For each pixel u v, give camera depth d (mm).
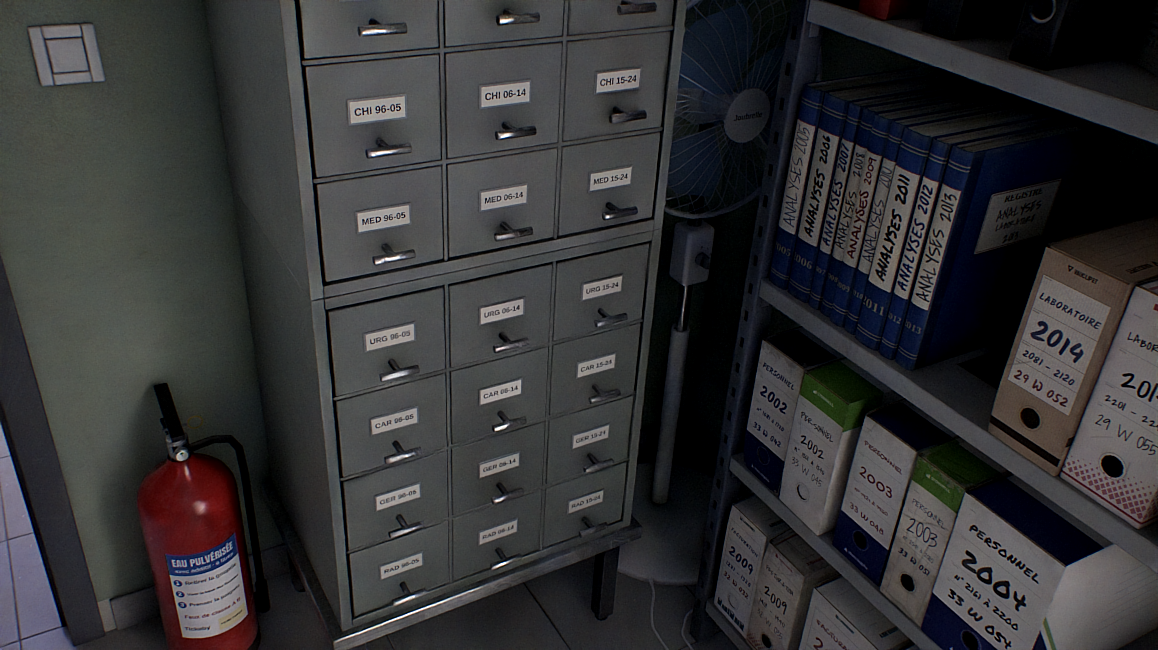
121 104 1479
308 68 1146
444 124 1269
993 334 1391
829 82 1399
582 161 1407
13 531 2133
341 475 1466
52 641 1891
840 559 1520
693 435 2486
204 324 1712
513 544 1725
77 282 1570
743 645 1820
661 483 2217
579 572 2113
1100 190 1419
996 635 1280
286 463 1727
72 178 1494
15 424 1619
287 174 1245
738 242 2167
